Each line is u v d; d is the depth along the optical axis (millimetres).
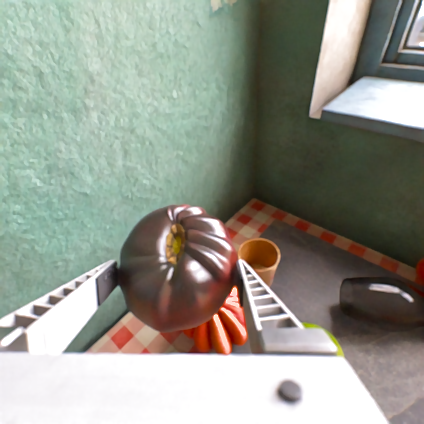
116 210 333
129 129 301
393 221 436
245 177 561
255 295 142
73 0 213
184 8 293
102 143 283
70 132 253
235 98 427
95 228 319
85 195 292
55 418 61
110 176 307
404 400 297
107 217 327
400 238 444
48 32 209
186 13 297
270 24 391
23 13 194
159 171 363
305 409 64
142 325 383
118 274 185
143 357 81
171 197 404
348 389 69
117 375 74
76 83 240
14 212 243
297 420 61
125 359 80
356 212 471
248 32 388
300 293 402
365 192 440
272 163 535
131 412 63
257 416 62
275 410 63
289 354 89
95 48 240
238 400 66
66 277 315
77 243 308
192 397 67
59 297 134
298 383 69
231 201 556
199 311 170
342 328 359
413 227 420
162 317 170
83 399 66
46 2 201
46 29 208
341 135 414
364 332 353
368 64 487
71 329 135
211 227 188
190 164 407
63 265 305
